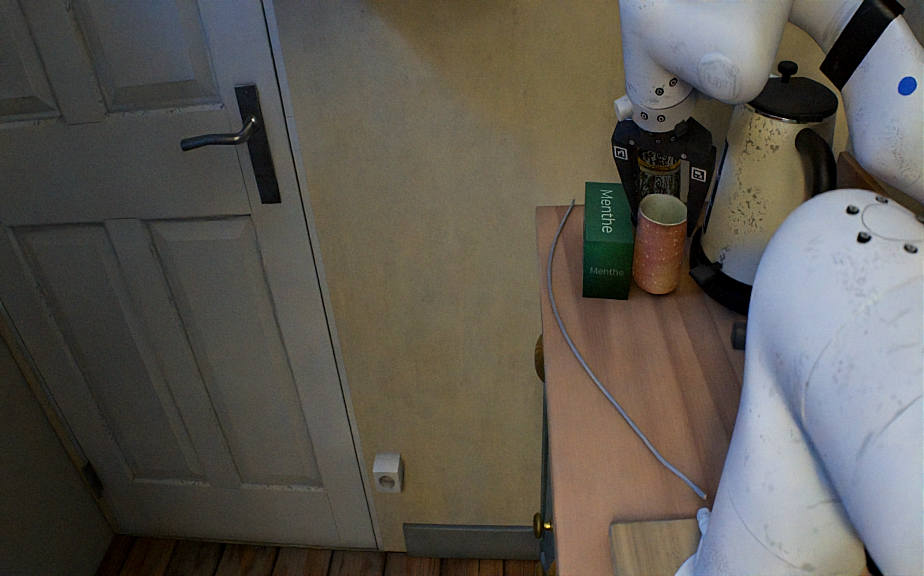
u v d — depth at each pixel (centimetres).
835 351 23.1
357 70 86.6
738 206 68.2
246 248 105.1
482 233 99.0
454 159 92.6
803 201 64.4
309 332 113.0
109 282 111.4
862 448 20.9
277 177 96.6
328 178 96.0
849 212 25.6
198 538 153.8
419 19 82.2
